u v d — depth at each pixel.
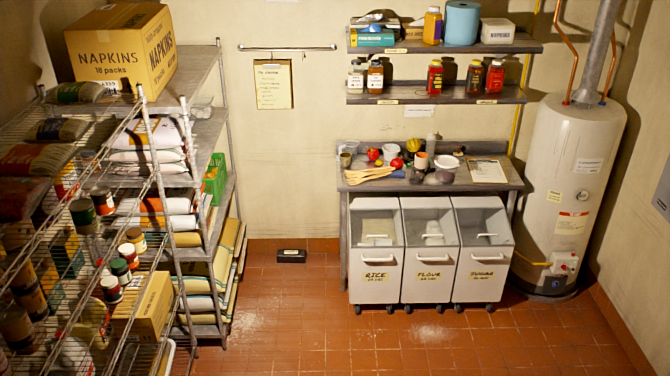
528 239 3.457
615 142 3.006
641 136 3.042
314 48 3.186
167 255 2.830
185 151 2.619
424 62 3.248
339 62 3.236
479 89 3.177
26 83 2.195
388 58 3.229
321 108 3.397
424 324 3.418
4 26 2.043
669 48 2.775
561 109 3.037
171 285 2.718
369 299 3.399
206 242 2.778
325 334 3.345
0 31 2.017
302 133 3.489
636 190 3.098
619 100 3.274
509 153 3.545
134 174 2.605
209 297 3.084
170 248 2.881
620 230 3.276
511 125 3.491
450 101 3.131
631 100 3.141
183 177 2.604
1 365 1.399
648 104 2.970
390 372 3.095
